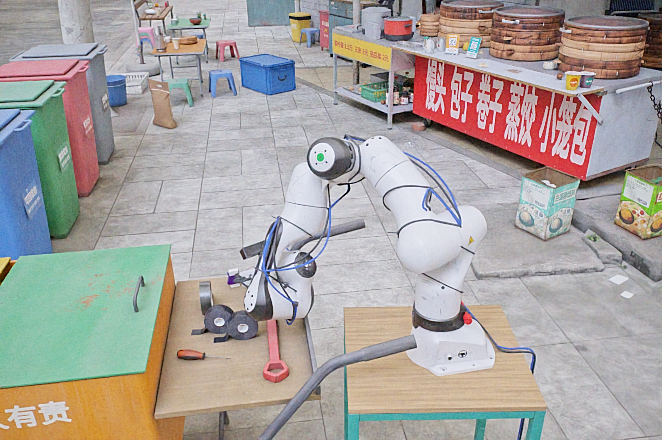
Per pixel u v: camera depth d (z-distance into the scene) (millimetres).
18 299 1556
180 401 1402
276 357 1512
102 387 1309
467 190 4110
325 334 2686
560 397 2313
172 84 5981
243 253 1604
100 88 4473
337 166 1366
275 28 10661
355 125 5469
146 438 1396
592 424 2188
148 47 9137
